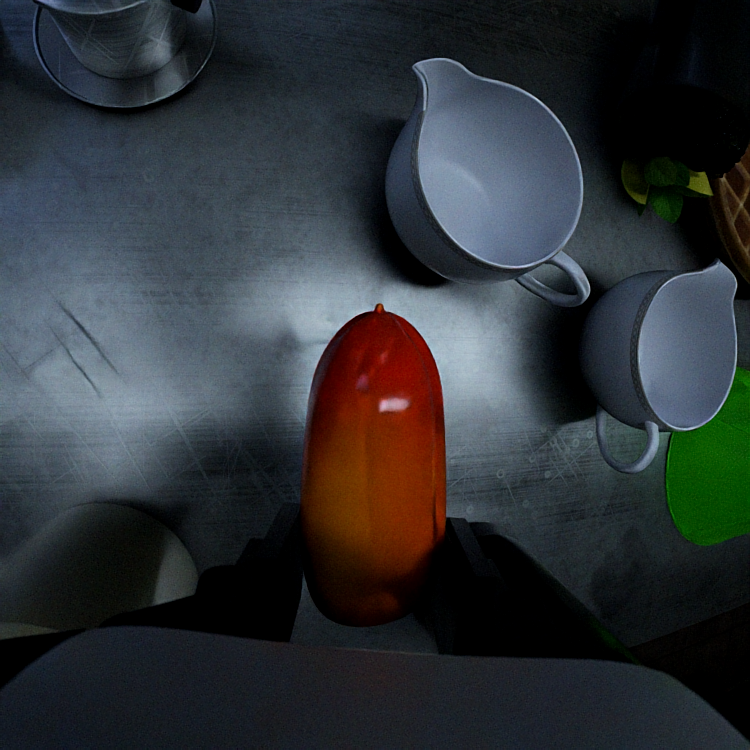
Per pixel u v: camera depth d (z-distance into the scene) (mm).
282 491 251
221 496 242
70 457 219
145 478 231
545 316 291
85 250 216
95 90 202
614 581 324
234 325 239
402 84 256
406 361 104
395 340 105
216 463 241
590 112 294
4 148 200
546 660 65
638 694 56
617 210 304
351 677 57
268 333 244
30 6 196
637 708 53
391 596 110
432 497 112
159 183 224
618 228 305
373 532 106
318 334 252
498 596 97
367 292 258
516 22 275
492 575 101
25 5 195
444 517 120
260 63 233
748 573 377
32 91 201
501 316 282
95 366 221
